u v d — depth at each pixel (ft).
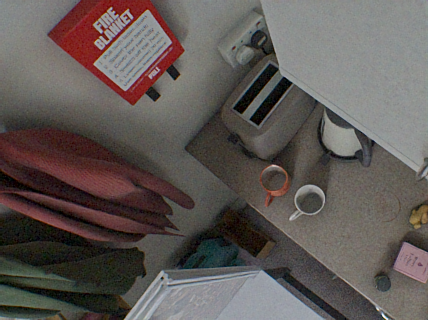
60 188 1.987
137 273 3.188
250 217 6.408
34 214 1.833
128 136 2.811
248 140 3.105
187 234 5.128
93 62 1.949
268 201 3.513
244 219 5.938
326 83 1.810
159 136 3.179
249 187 3.549
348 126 2.950
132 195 2.616
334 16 1.240
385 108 1.597
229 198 5.702
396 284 3.305
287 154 3.637
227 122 3.090
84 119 2.301
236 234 6.321
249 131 3.041
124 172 2.334
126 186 2.336
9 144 1.585
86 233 2.278
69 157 1.923
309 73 1.848
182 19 2.529
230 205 5.942
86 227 2.296
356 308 5.999
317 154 3.636
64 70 1.939
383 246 3.398
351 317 5.960
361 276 3.327
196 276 2.098
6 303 1.924
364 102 1.695
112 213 2.382
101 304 2.826
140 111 2.759
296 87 3.145
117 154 2.821
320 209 3.188
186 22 2.584
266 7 1.526
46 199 1.883
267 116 3.072
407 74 1.247
